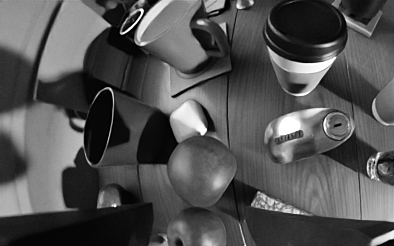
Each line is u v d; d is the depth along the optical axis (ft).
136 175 0.467
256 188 0.617
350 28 0.652
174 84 0.477
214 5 0.447
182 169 0.352
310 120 0.451
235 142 0.585
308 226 0.188
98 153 0.218
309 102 0.640
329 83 0.652
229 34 0.526
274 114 0.612
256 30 0.554
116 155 0.251
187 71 0.455
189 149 0.369
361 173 0.713
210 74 0.518
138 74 0.407
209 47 0.435
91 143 0.180
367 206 0.731
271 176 0.628
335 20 0.301
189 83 0.498
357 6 0.522
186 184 0.360
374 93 0.702
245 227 0.615
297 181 0.652
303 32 0.283
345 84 0.668
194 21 0.255
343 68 0.661
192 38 0.318
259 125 0.602
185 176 0.355
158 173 0.505
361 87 0.686
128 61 0.335
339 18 0.299
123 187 0.440
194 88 0.520
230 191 0.593
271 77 0.595
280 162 0.502
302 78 0.422
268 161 0.621
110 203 0.299
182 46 0.311
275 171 0.630
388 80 0.716
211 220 0.468
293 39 0.272
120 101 0.218
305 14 0.282
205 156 0.387
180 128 0.465
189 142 0.383
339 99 0.667
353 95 0.680
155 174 0.501
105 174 0.385
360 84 0.684
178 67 0.402
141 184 0.479
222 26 0.497
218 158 0.416
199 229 0.407
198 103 0.498
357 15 0.578
